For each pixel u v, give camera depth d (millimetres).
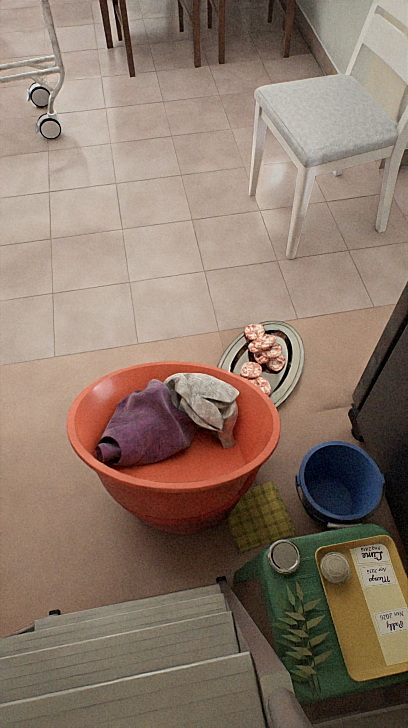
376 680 959
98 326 1959
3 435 1721
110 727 378
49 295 2043
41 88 2653
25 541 1536
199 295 2036
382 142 1789
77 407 1320
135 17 3250
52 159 2500
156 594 1455
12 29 3182
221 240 2197
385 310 1988
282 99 1862
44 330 1952
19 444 1703
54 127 2534
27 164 2481
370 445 1529
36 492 1616
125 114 2693
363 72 2452
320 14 2831
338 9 2605
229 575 1480
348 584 1045
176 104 2737
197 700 386
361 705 1312
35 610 1436
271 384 1816
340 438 1705
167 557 1508
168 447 1387
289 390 1779
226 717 379
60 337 1934
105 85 2840
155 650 648
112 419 1418
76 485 1627
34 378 1839
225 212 2289
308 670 953
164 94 2788
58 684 628
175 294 2040
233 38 3100
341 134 1752
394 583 1044
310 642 983
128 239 2205
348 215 2272
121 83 2850
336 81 1902
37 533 1549
